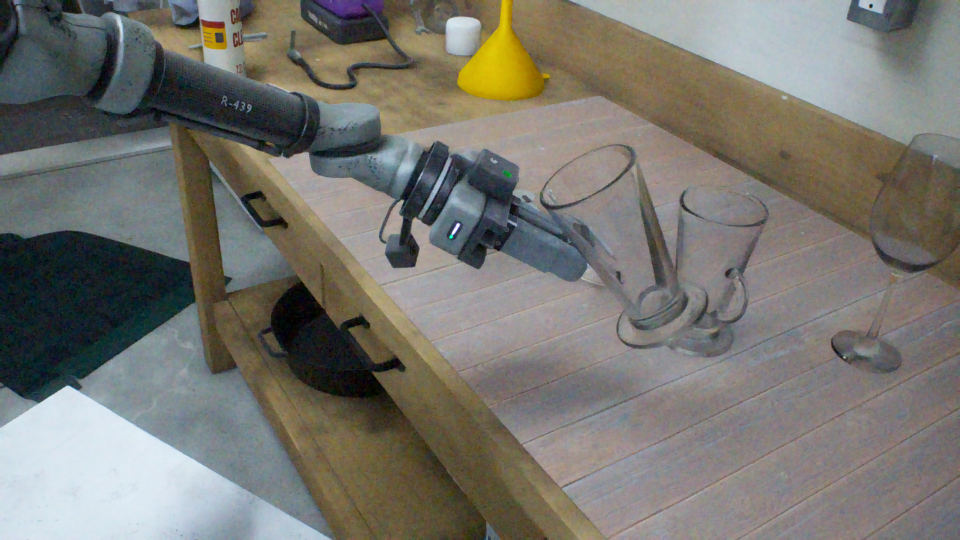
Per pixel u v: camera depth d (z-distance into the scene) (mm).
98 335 2210
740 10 1173
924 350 845
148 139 3272
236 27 1326
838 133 1054
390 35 1634
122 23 507
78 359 2126
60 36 466
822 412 755
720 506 654
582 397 756
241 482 1821
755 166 1185
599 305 881
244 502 591
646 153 1220
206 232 1904
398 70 1466
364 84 1398
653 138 1269
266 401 1755
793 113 1106
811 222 1067
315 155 661
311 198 1046
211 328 2041
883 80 1013
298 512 1760
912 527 645
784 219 1070
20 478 597
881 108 1025
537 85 1395
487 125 1275
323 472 1568
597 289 907
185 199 1839
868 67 1026
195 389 2067
